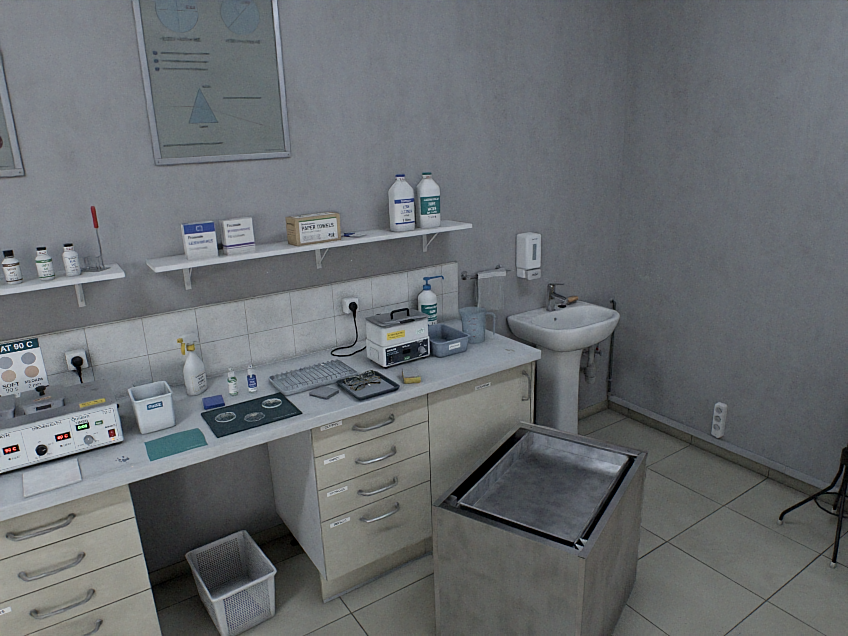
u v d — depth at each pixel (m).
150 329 2.281
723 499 2.960
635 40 3.309
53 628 1.771
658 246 3.443
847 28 2.447
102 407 1.859
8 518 1.603
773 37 2.702
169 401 1.999
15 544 1.663
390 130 2.663
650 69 3.267
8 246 1.978
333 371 2.456
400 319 2.469
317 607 2.379
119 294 2.203
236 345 2.484
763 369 3.046
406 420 2.339
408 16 2.585
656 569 2.507
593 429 3.725
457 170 2.908
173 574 2.557
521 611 1.902
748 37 2.796
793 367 2.914
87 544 1.774
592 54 3.221
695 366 3.383
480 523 1.902
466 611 2.043
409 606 2.368
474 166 2.958
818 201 2.678
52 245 2.049
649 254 3.505
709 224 3.151
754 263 2.985
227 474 2.603
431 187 2.649
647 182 3.424
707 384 3.339
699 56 3.018
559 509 2.086
